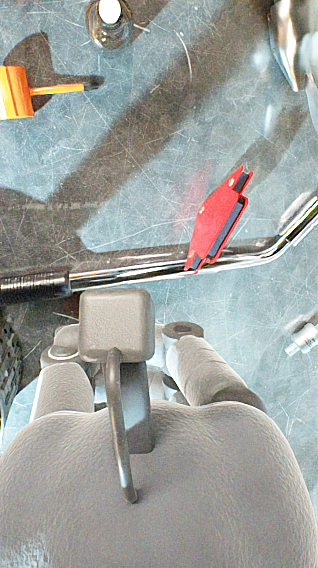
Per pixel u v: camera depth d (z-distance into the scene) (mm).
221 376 160
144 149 406
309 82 356
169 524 94
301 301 503
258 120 409
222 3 364
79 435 124
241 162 424
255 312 501
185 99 392
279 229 460
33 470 118
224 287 481
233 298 489
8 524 107
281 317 508
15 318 463
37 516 106
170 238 448
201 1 361
